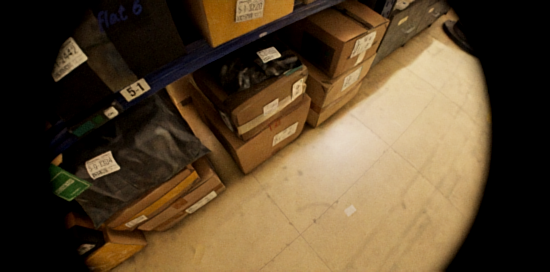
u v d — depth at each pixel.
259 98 0.534
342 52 0.624
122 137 0.406
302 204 0.795
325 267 0.676
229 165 0.888
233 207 0.796
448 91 1.087
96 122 0.303
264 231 0.747
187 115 1.037
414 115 1.001
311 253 0.702
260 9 0.326
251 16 0.328
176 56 0.317
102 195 0.410
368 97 1.068
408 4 0.812
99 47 0.224
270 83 0.555
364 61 0.789
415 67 1.192
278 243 0.724
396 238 0.711
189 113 1.043
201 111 0.848
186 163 0.524
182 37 0.357
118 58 0.253
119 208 0.466
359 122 0.987
